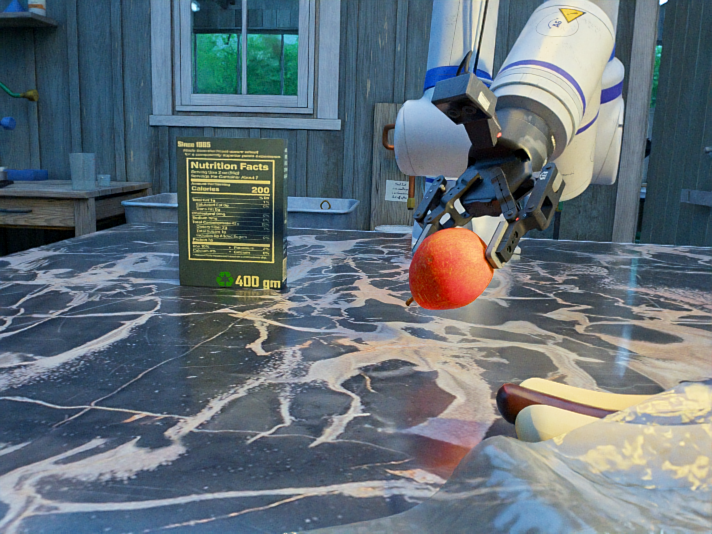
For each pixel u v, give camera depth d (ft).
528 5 7.815
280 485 1.068
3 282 2.489
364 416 1.359
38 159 8.696
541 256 3.560
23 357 1.641
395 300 2.413
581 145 2.256
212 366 1.632
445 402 1.448
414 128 2.475
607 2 2.964
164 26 8.185
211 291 2.460
